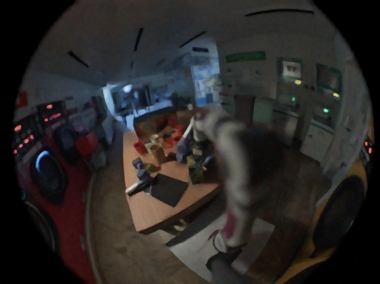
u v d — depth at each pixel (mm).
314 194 667
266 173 79
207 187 542
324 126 795
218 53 2657
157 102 8600
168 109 1100
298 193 839
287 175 1162
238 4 515
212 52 3580
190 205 460
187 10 770
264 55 1619
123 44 1339
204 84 4639
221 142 110
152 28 1139
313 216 434
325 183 652
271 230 321
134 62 2933
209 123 176
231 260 175
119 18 505
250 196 94
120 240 650
